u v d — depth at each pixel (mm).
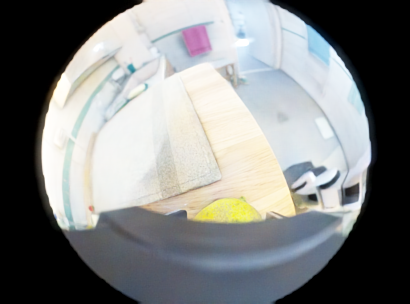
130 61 564
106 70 417
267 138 1042
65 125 149
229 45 1007
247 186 135
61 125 116
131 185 169
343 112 449
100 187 197
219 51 1088
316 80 732
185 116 189
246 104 1253
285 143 970
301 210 579
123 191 170
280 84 1256
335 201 170
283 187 121
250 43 1432
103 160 228
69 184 150
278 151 966
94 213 190
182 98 211
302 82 1072
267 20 463
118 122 266
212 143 170
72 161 198
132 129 224
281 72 1358
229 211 79
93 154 292
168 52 939
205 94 214
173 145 173
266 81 1334
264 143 149
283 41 758
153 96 251
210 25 667
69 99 137
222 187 143
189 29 657
